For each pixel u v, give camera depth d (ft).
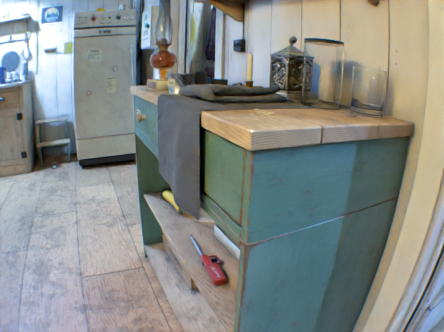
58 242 5.143
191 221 3.859
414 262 2.001
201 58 11.753
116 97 8.757
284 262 1.771
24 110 8.035
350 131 1.637
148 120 3.387
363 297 2.494
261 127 1.418
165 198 4.339
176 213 4.051
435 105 1.731
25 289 3.753
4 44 8.192
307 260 1.868
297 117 1.754
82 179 8.264
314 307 2.122
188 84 2.926
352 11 2.320
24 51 8.590
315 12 2.751
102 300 3.863
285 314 1.976
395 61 2.038
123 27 8.160
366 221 2.054
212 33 11.120
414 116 1.972
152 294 4.113
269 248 1.673
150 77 9.447
